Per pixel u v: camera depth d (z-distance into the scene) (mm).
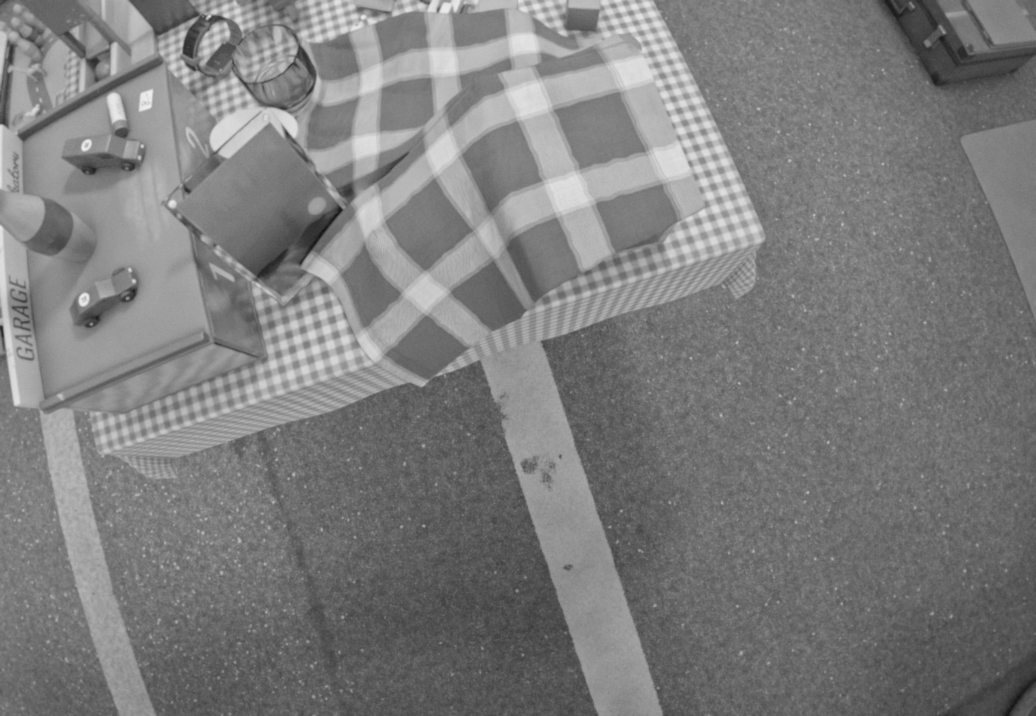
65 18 504
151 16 594
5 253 427
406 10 627
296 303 571
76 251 435
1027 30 1254
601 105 468
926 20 1356
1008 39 1245
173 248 458
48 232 393
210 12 633
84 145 439
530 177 457
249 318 546
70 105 475
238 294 536
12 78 1459
